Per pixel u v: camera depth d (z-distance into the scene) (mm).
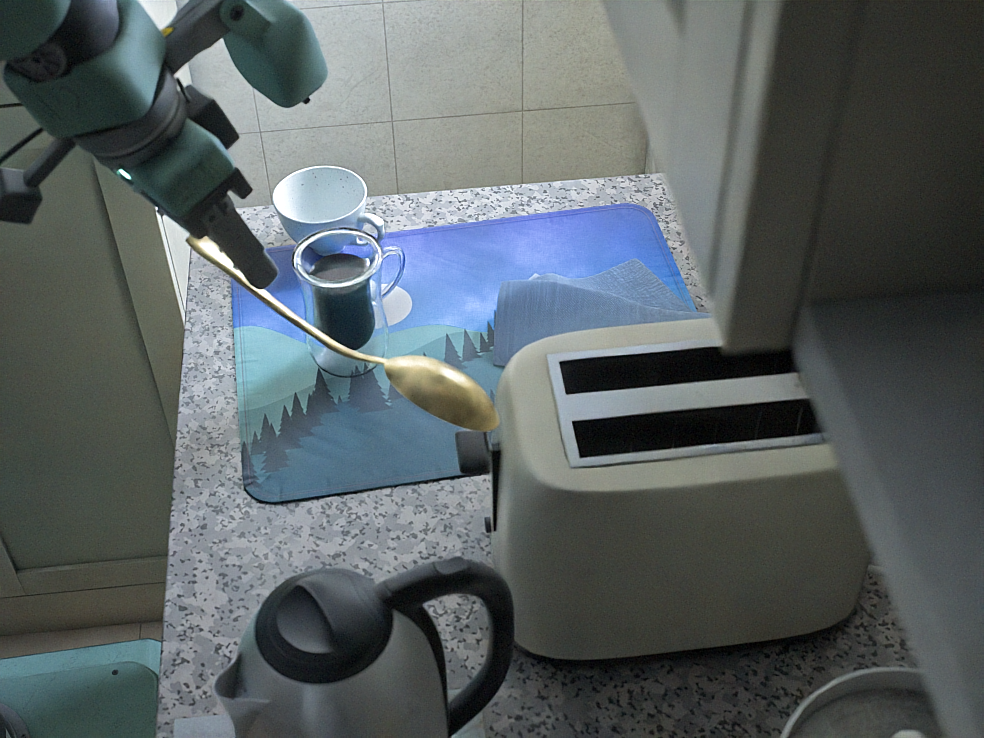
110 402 1678
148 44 712
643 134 2015
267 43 768
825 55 296
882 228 336
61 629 2005
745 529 822
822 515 825
